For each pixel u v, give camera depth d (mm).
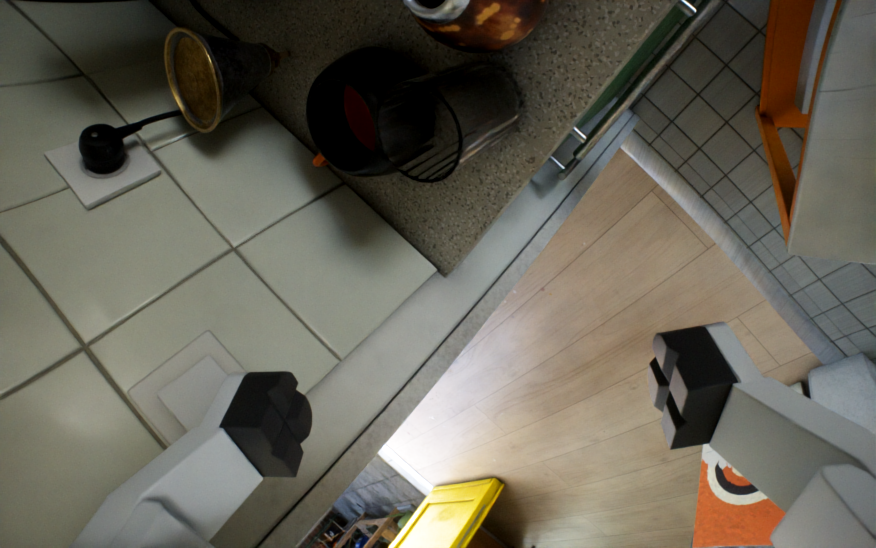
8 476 213
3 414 225
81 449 233
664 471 1697
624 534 2135
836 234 361
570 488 2167
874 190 326
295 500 286
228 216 381
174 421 263
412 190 422
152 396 264
